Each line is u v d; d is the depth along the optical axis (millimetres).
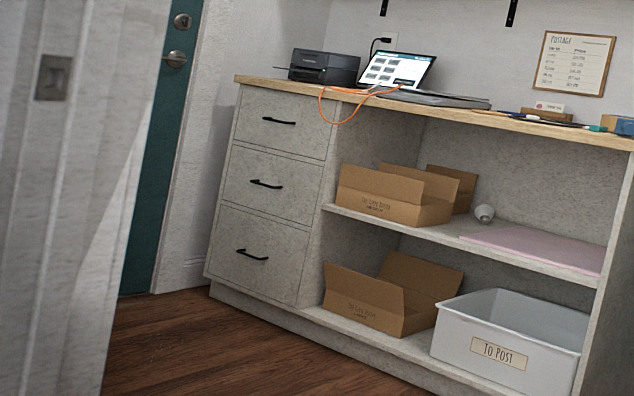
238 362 1938
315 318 2101
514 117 1836
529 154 2211
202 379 1811
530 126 1726
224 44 2356
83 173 792
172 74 2253
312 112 2144
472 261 2304
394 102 1953
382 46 2569
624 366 1875
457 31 2404
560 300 2133
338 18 2697
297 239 2154
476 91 2353
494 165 2276
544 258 1779
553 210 2158
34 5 728
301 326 2184
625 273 1714
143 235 2301
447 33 2426
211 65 2335
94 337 861
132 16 808
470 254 2309
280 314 2234
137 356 1890
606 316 1676
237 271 2291
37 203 771
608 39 2099
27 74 738
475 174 2291
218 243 2346
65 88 766
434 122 2409
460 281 2217
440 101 1941
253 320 2255
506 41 2300
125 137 835
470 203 2289
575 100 2162
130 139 840
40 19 736
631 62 2073
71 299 815
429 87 2456
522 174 2221
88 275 837
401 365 1974
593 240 2085
